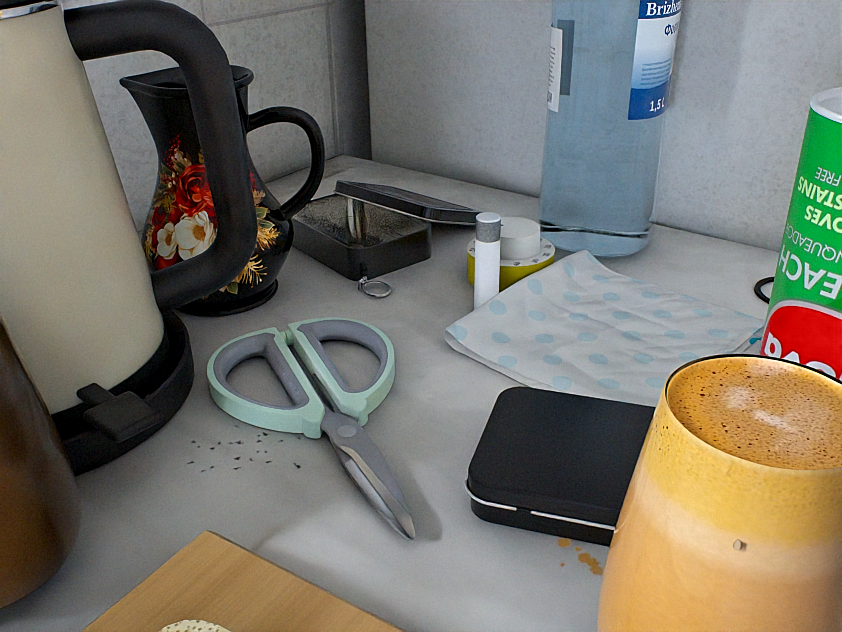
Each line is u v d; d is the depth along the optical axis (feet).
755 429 0.745
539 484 1.168
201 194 1.674
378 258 1.938
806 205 1.046
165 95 1.575
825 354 1.077
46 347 1.256
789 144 1.971
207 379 1.574
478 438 1.396
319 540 1.189
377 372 1.586
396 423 1.438
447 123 2.553
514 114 2.396
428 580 1.118
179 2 2.139
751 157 2.037
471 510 1.239
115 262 1.337
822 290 1.050
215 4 2.231
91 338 1.306
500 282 1.853
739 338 1.649
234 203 1.449
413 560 1.151
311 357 1.558
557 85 1.896
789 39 1.881
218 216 1.473
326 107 2.692
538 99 2.330
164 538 1.197
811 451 0.716
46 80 1.184
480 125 2.482
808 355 1.094
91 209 1.280
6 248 1.183
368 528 1.209
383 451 1.369
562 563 1.137
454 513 1.234
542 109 2.334
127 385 1.384
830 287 1.041
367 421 1.445
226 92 1.365
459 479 1.303
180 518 1.234
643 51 1.779
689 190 2.167
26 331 1.232
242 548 1.090
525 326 1.699
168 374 1.470
